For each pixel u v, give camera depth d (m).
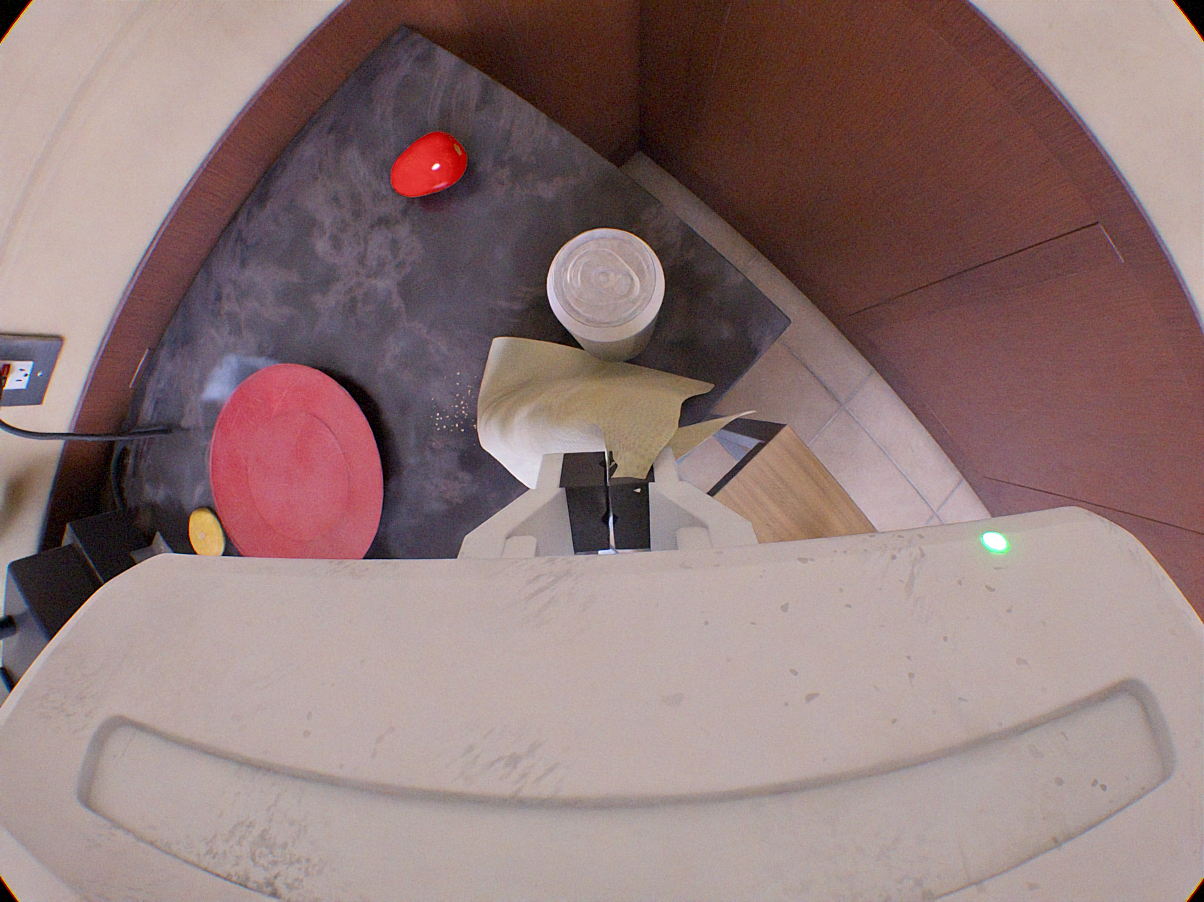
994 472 1.107
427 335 0.436
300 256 0.434
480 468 0.446
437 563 0.075
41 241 0.238
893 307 0.958
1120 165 0.291
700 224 1.283
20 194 0.191
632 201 0.414
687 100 0.875
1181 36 0.126
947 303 0.781
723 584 0.066
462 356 0.436
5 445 0.304
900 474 1.323
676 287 0.420
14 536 0.365
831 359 1.302
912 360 1.073
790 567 0.067
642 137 1.178
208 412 0.458
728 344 0.423
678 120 0.975
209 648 0.058
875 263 0.885
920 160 0.559
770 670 0.054
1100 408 0.582
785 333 1.302
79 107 0.193
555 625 0.062
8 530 0.350
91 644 0.055
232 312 0.445
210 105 0.309
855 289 1.038
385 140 0.417
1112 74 0.222
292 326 0.442
